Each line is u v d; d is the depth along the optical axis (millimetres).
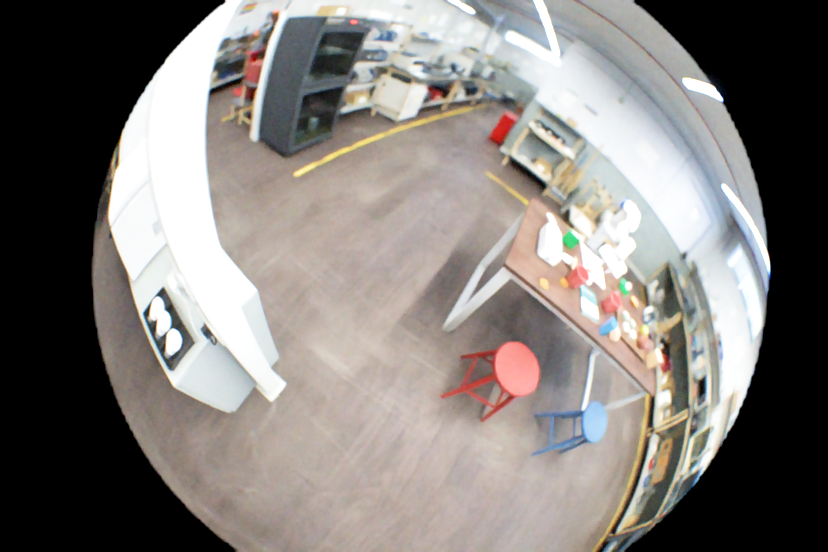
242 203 1631
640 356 1256
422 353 1604
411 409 1376
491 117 5157
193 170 198
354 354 1435
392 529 870
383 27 2111
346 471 1028
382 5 1696
